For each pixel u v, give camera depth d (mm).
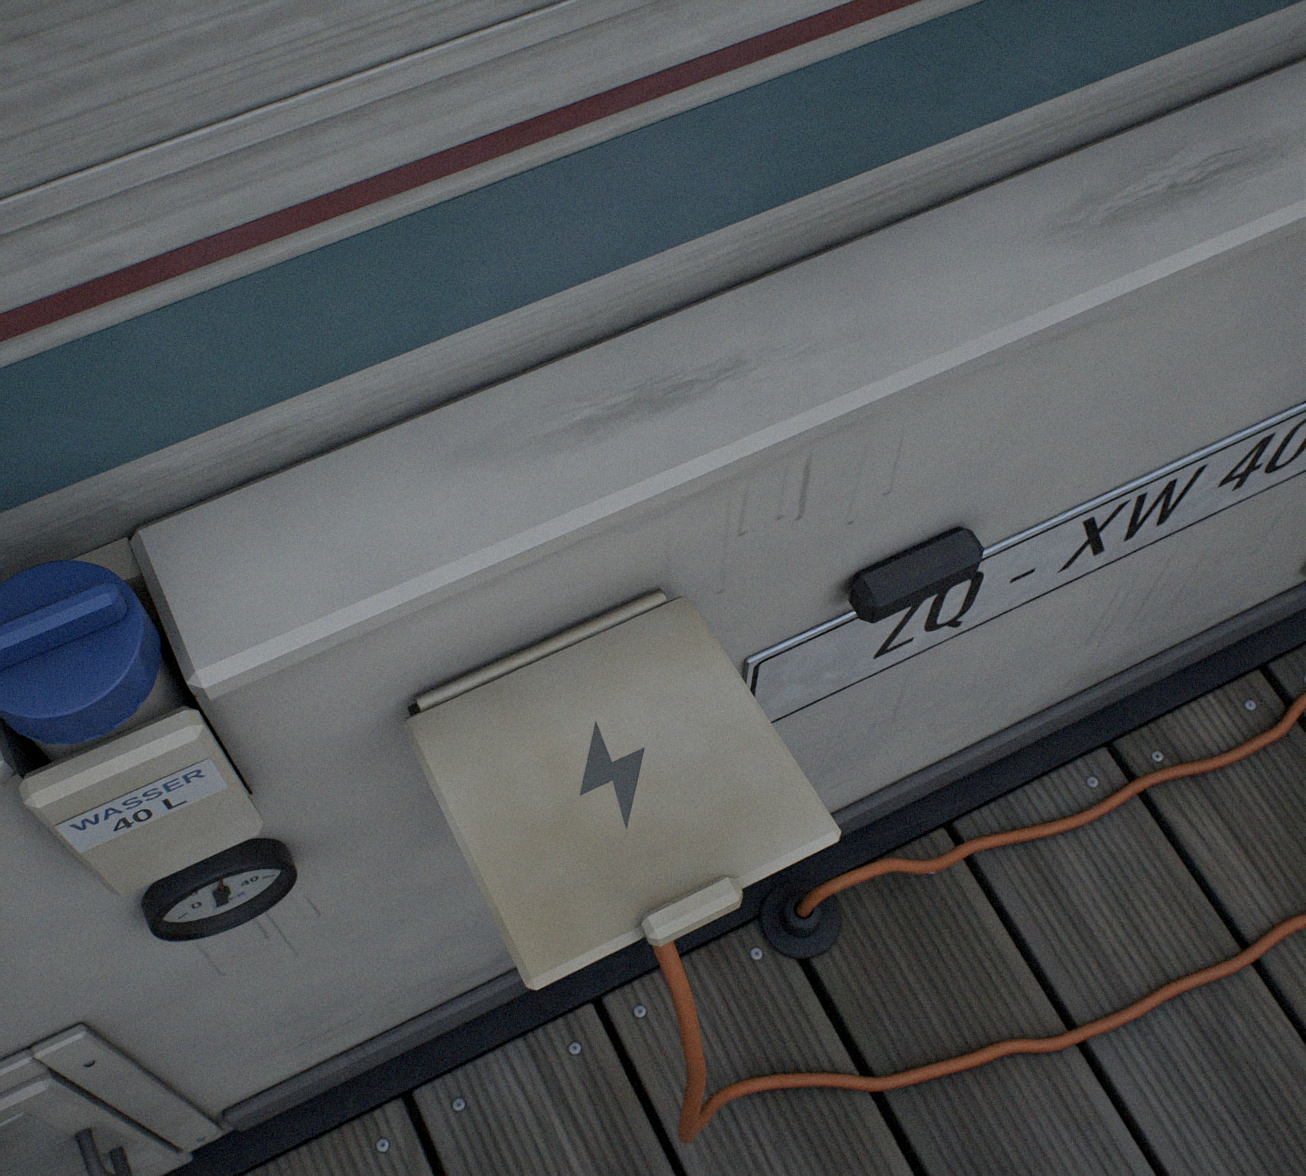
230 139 473
